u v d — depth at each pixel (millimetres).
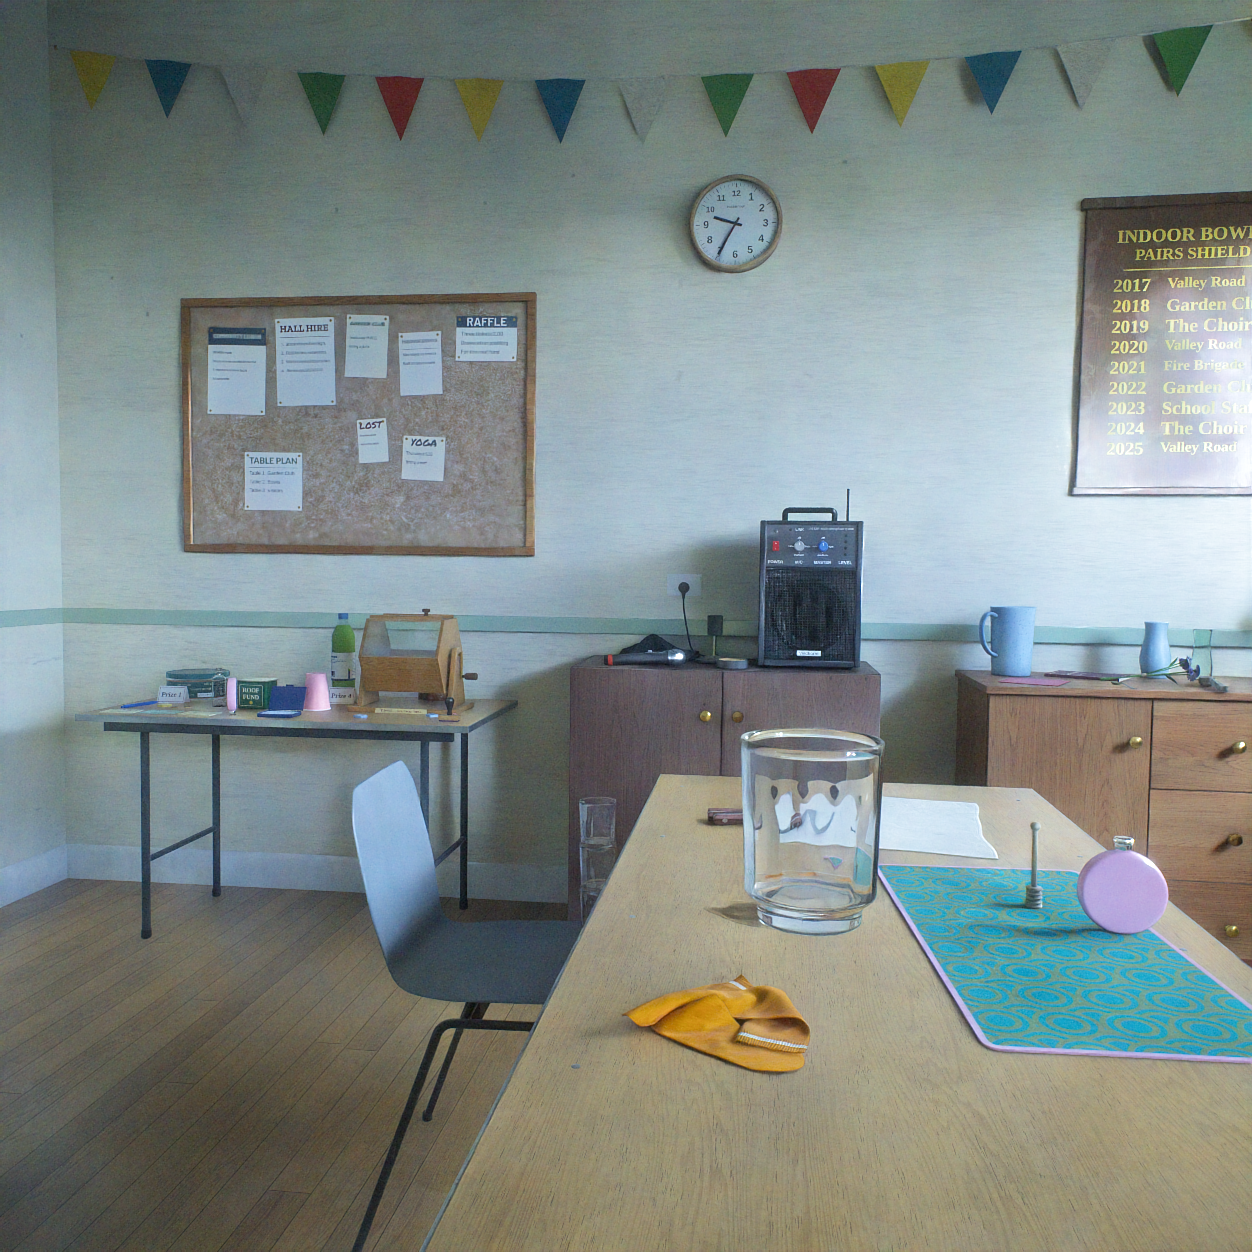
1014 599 3341
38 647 3654
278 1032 2571
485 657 3578
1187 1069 916
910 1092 866
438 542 3564
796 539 3066
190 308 3635
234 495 3650
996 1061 924
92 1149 2062
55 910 3455
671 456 3459
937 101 3293
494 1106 836
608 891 1387
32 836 3646
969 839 1677
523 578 3546
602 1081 877
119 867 3778
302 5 3542
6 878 3505
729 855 1569
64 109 3671
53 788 3746
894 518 3376
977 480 3337
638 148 3421
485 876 3602
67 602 3768
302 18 3544
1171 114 3208
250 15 3567
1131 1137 805
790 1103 845
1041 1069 910
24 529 3576
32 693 3629
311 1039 2534
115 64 3638
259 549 3638
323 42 3539
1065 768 2877
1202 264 3200
